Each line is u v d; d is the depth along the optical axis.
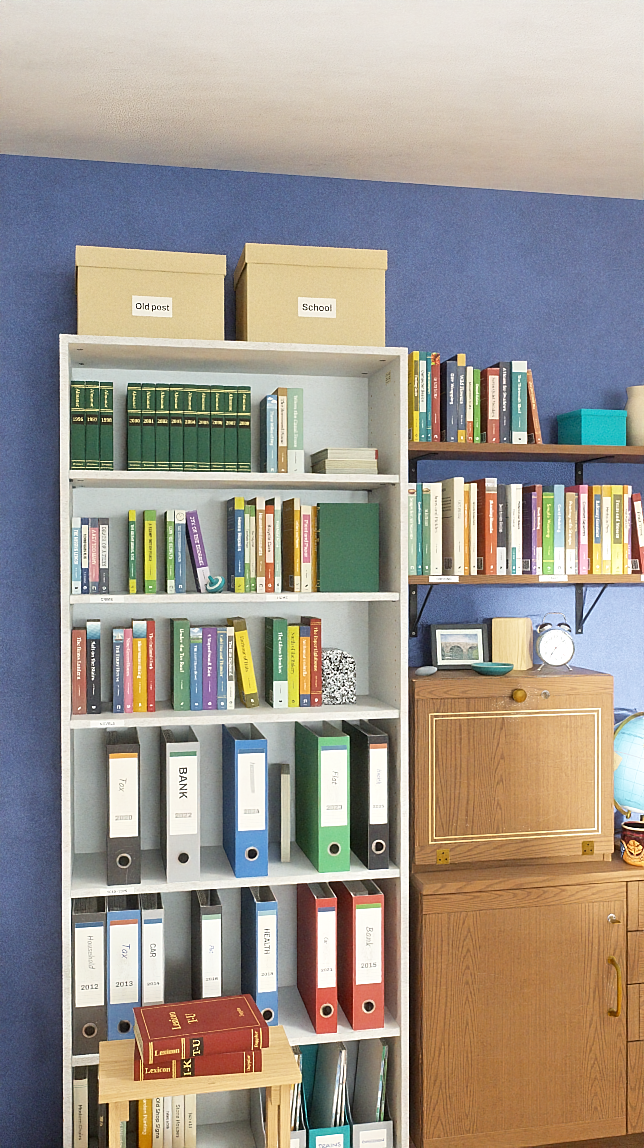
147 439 2.515
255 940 2.507
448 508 2.738
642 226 3.009
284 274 2.500
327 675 2.638
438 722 2.574
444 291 2.894
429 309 2.886
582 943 2.584
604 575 2.739
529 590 2.950
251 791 2.487
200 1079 2.134
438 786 2.575
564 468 2.968
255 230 2.789
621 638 3.007
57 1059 2.706
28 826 2.687
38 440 2.683
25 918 2.687
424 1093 2.507
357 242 2.844
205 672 2.556
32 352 2.678
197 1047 2.135
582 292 2.974
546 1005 2.567
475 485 2.691
